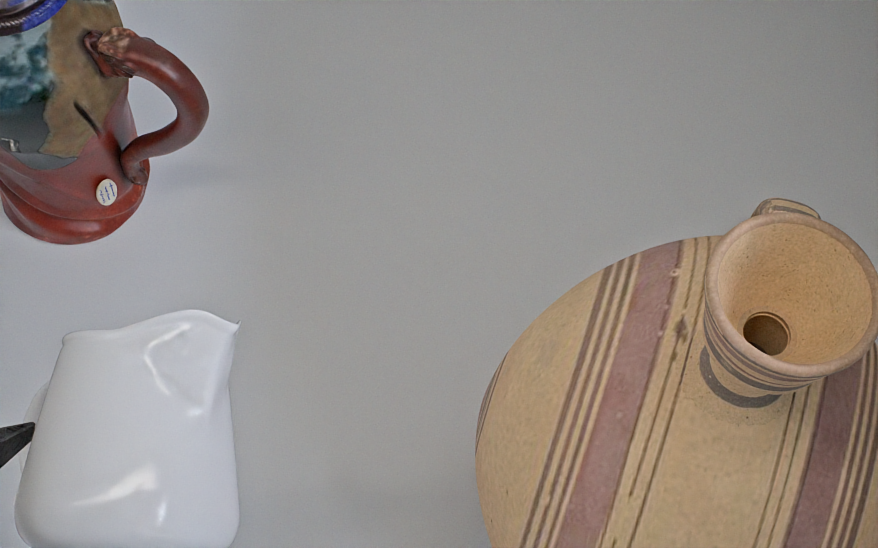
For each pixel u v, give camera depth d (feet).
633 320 2.053
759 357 1.686
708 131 3.038
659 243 2.905
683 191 2.966
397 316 2.808
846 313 1.779
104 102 2.516
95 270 2.836
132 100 3.031
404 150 2.992
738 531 1.909
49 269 2.834
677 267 2.114
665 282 2.089
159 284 2.826
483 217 2.921
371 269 2.856
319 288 2.832
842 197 2.971
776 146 3.026
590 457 1.989
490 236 2.900
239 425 2.690
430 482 2.648
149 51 2.375
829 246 1.783
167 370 1.735
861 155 3.022
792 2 3.211
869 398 2.036
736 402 1.917
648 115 3.053
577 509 1.995
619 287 2.135
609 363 2.027
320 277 2.844
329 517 2.610
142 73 2.386
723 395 1.920
